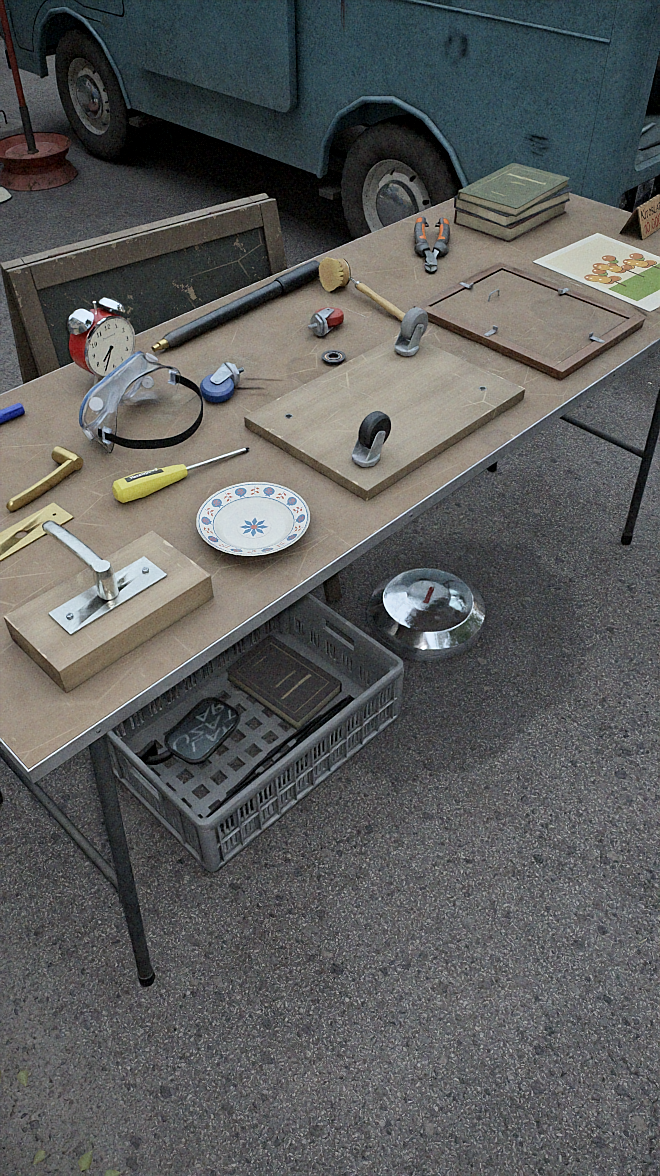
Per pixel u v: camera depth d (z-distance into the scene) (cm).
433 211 183.4
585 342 142.2
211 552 108.9
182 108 350.5
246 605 102.4
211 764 173.3
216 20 305.8
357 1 266.8
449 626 193.9
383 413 116.1
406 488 117.7
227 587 104.5
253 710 182.6
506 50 240.9
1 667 95.9
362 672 183.1
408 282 160.3
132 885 124.3
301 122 308.4
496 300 152.4
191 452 123.6
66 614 95.7
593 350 139.9
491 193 173.0
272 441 124.6
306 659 188.3
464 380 133.3
